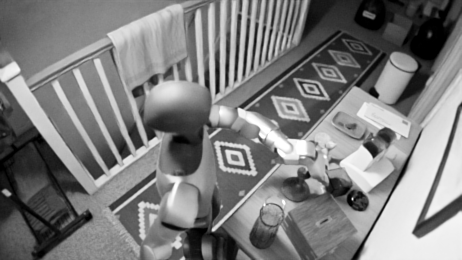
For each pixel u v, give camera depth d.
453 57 1.620
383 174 0.932
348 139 1.107
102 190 1.781
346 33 3.170
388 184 0.970
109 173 1.806
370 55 2.887
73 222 1.527
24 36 1.688
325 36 3.100
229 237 0.935
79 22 1.965
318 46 2.944
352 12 3.564
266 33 2.355
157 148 2.020
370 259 0.663
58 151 1.354
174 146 0.603
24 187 1.641
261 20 2.161
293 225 0.774
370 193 0.946
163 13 1.405
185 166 0.616
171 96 0.496
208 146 0.700
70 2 1.818
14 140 1.150
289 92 2.442
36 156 1.792
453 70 1.666
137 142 3.345
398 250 0.521
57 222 1.611
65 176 1.834
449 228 0.363
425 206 0.486
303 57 2.796
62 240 1.539
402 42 3.016
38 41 1.792
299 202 0.924
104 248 1.531
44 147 1.986
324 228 0.738
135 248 1.543
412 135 1.129
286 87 2.484
